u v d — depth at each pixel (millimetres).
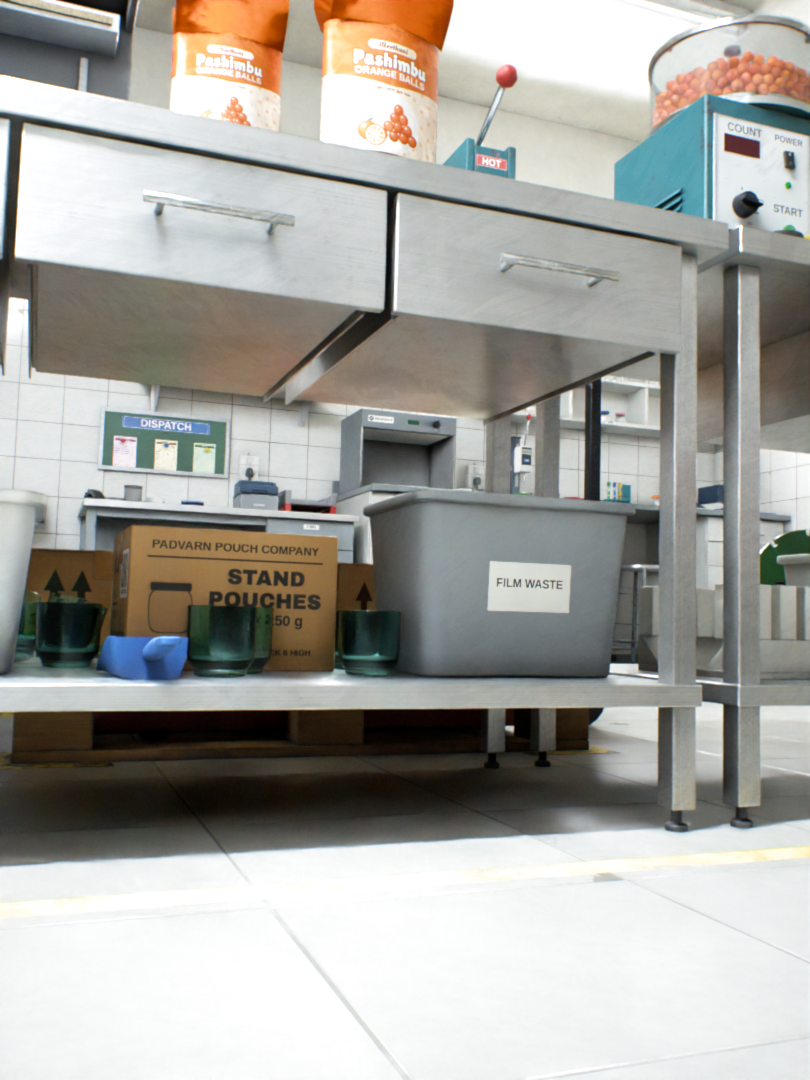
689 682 1374
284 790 1606
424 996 741
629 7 4580
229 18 1262
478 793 1627
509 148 1649
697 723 2917
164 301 1238
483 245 1271
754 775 1403
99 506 4208
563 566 1453
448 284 1250
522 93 5516
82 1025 673
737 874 1134
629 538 5755
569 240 1318
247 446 5041
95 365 1569
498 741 1910
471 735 2465
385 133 1305
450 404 1783
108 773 1729
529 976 789
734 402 1447
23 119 1084
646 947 868
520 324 1283
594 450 2845
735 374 1448
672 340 1366
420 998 737
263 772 1785
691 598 1385
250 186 1166
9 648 1199
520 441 5601
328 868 1113
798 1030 696
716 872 1147
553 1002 736
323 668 1463
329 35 1315
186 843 1216
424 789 1651
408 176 1233
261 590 1437
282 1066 620
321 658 1463
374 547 1597
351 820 1381
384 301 1297
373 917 935
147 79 4987
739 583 1417
